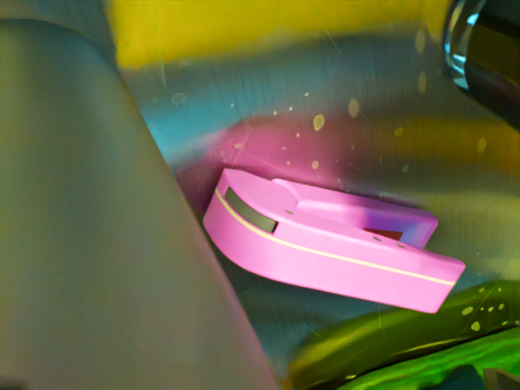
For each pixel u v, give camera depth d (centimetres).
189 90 20.9
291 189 24.0
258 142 23.3
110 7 18.4
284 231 20.8
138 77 20.0
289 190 23.6
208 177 23.3
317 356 32.6
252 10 20.3
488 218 32.0
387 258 22.5
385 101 24.8
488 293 36.0
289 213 21.4
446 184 29.2
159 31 19.4
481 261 33.9
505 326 38.8
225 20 20.1
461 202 30.4
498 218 32.3
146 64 19.8
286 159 24.4
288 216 21.0
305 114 23.5
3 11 17.4
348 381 35.1
